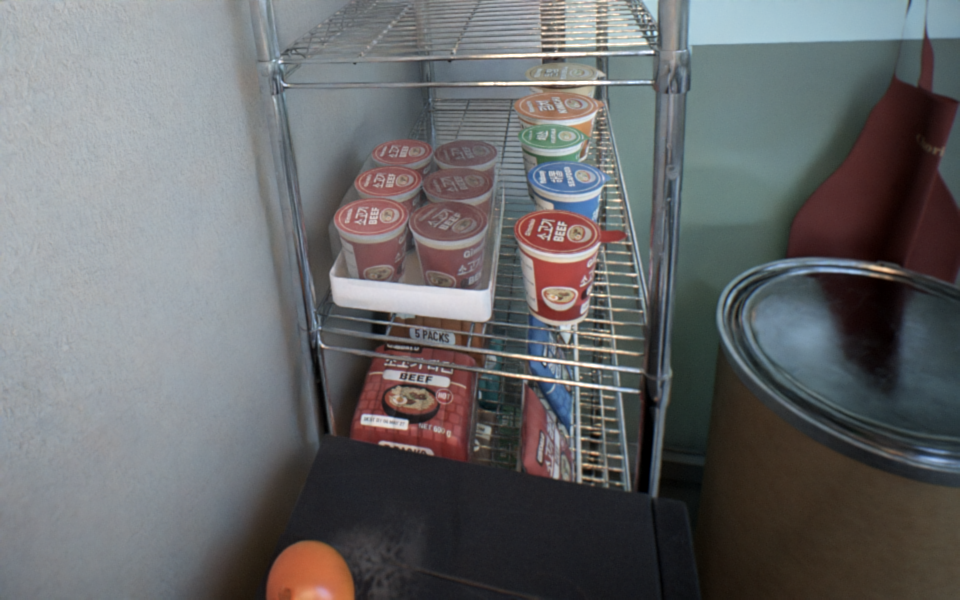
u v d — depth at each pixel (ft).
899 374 3.264
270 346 2.592
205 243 2.135
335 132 3.405
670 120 1.811
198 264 2.090
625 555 1.806
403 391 3.157
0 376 1.324
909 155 4.111
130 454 1.724
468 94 5.399
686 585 1.695
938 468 2.699
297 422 2.839
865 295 3.900
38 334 1.431
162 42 1.927
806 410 3.215
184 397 1.987
